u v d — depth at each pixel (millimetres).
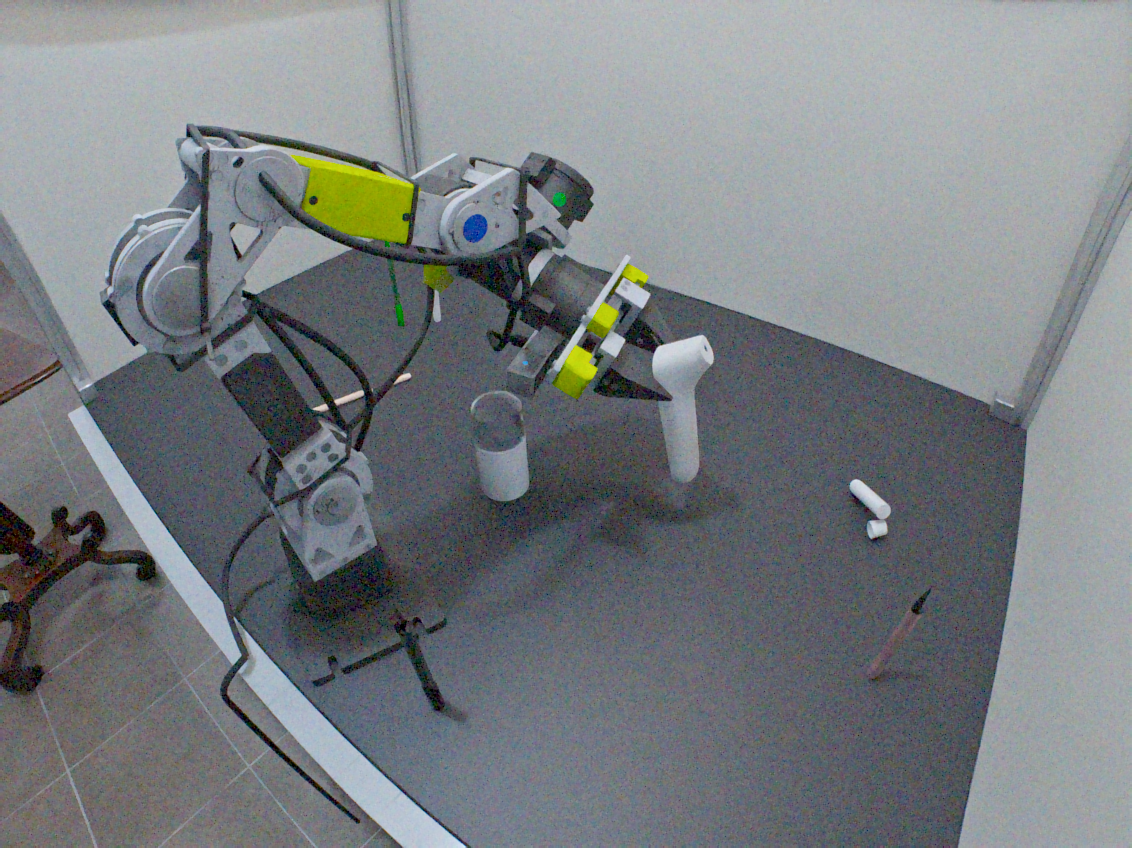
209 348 292
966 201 627
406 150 1138
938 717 404
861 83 632
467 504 606
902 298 746
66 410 2115
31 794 995
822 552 549
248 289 992
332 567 451
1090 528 359
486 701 437
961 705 409
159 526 571
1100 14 453
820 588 516
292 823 995
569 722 424
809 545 557
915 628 474
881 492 610
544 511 599
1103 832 215
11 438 1962
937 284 705
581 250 1049
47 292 672
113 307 278
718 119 774
